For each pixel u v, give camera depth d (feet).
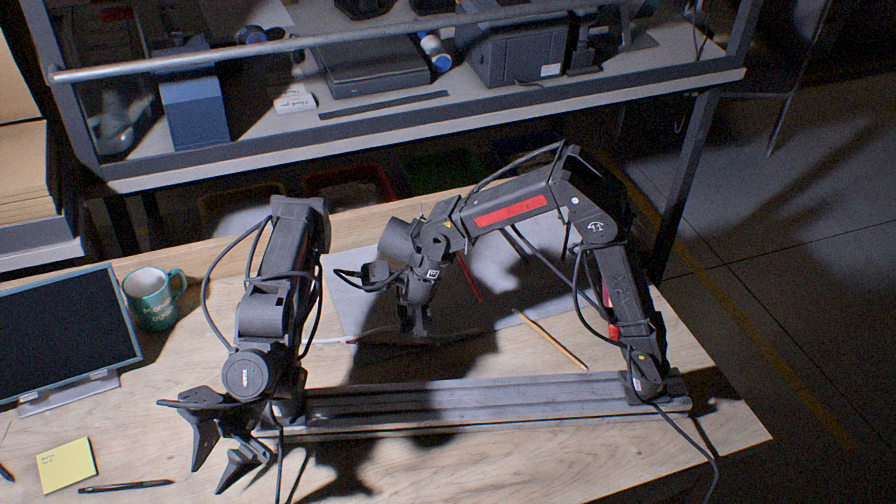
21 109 4.647
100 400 4.214
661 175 10.233
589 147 10.655
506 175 8.877
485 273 5.011
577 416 4.122
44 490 3.786
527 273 5.022
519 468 3.983
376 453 4.024
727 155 10.613
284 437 4.015
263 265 3.664
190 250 4.681
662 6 7.239
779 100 11.708
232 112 5.724
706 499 4.107
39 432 4.055
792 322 8.365
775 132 10.359
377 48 6.158
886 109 11.614
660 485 4.054
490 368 4.455
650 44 6.647
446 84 6.101
